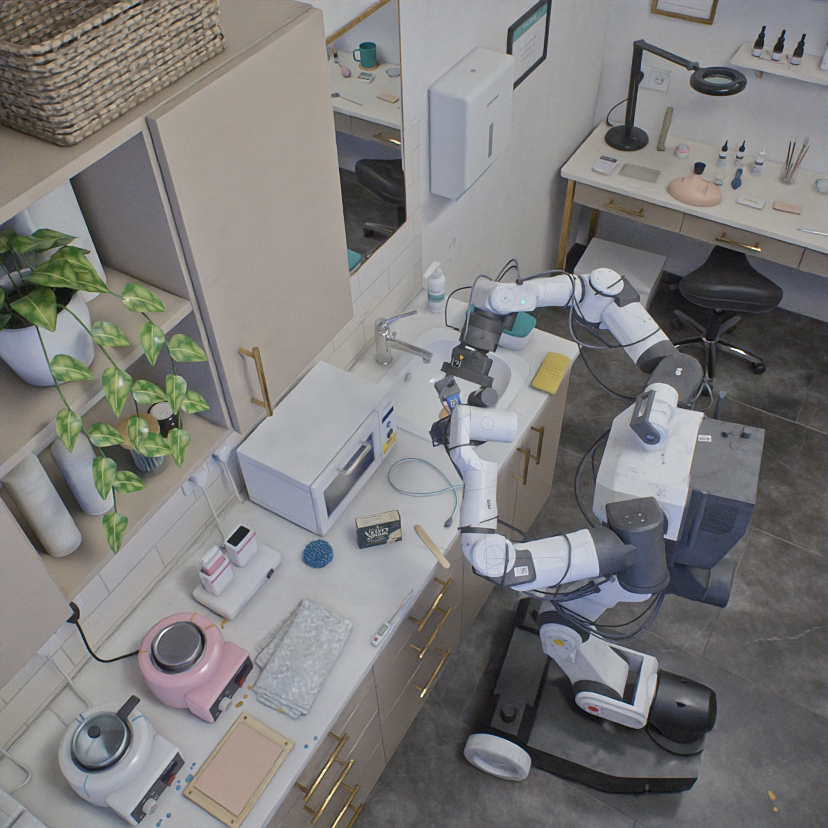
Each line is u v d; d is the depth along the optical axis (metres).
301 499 2.047
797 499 3.238
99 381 1.216
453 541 2.145
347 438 2.072
